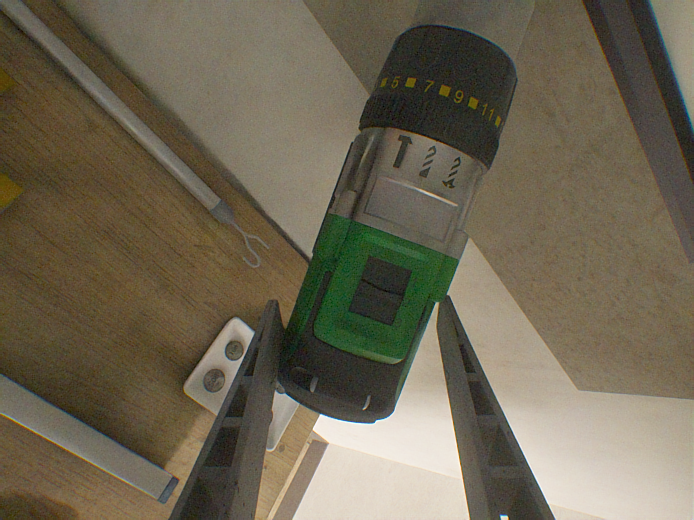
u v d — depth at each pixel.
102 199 0.443
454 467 1.071
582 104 0.284
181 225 0.494
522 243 0.399
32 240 0.400
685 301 0.366
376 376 0.164
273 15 0.349
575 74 0.272
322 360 0.163
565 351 0.493
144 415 0.443
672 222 0.301
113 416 0.425
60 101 0.429
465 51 0.155
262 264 0.557
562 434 0.677
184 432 0.467
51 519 0.383
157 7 0.396
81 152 0.436
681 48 0.231
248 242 0.534
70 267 0.417
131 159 0.467
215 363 0.496
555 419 0.650
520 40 0.170
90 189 0.437
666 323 0.394
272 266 0.567
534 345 0.531
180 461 0.461
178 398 0.468
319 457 1.500
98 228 0.437
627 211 0.327
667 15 0.223
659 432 0.552
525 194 0.357
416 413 0.900
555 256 0.393
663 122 0.252
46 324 0.398
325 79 0.373
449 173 0.158
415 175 0.156
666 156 0.266
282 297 0.571
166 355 0.465
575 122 0.295
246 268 0.541
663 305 0.380
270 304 0.174
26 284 0.392
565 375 0.550
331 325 0.159
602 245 0.361
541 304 0.451
